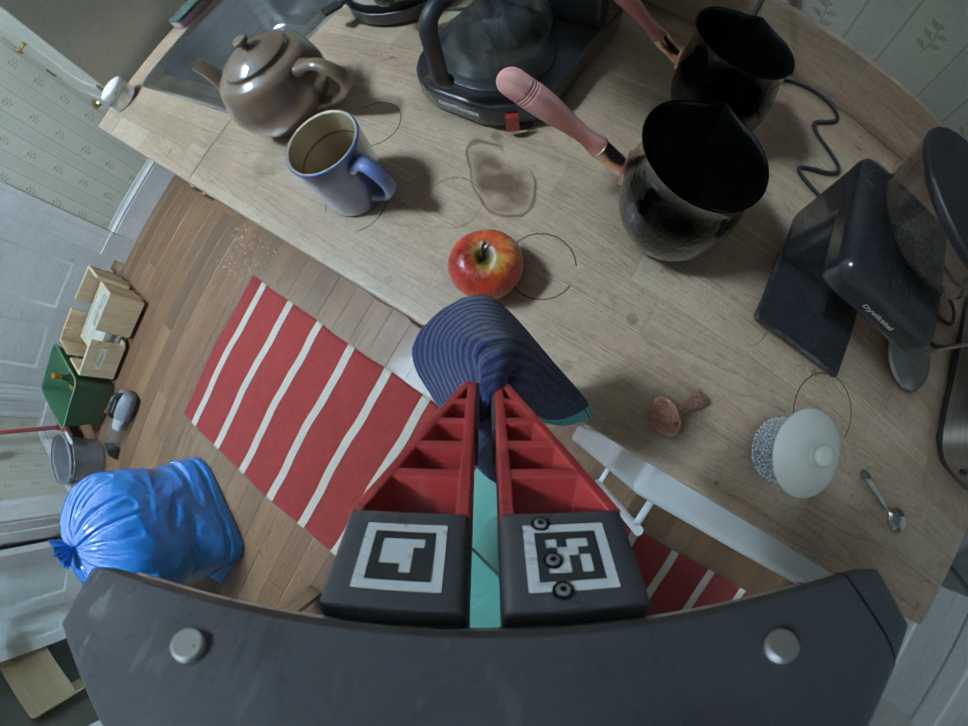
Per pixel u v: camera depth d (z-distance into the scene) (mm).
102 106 943
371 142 437
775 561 383
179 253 1533
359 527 72
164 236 1564
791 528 331
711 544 1141
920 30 193
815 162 369
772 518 335
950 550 282
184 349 1464
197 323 1469
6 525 832
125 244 1540
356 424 1325
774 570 385
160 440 1435
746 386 355
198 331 1463
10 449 1111
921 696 541
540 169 407
